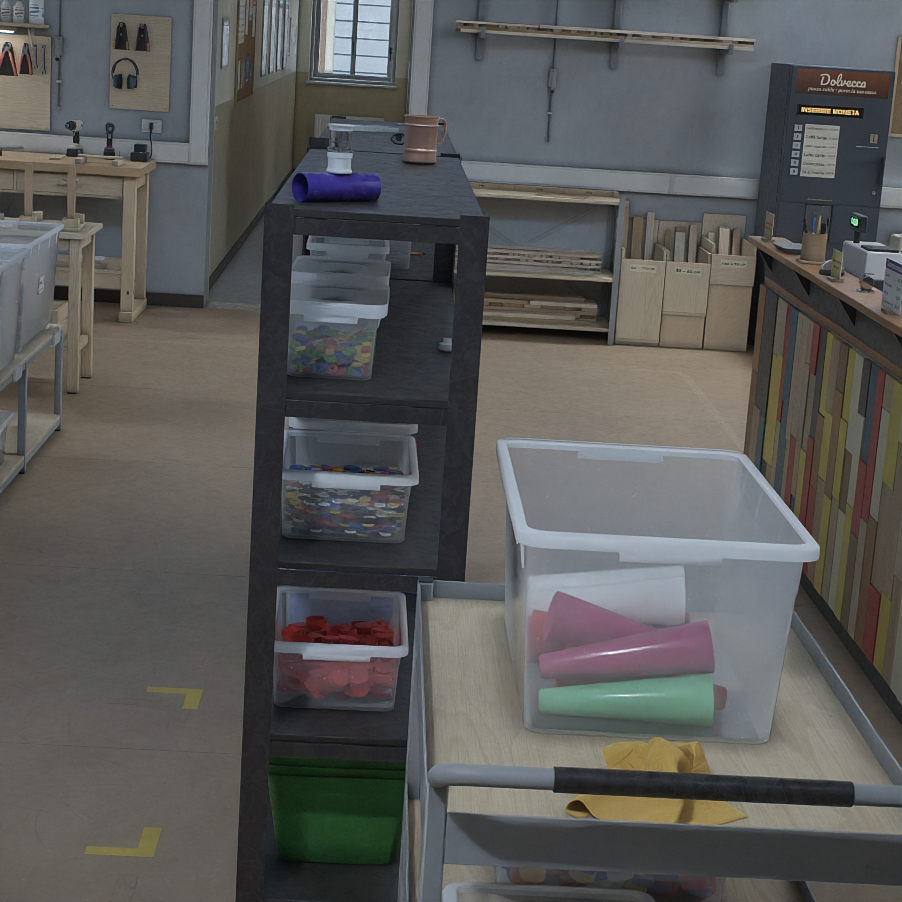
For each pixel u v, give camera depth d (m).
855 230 6.720
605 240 11.475
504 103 11.272
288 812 3.692
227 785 4.406
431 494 3.987
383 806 3.696
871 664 5.433
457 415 3.366
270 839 3.832
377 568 3.432
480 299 3.320
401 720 3.607
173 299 11.473
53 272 7.693
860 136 10.687
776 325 6.983
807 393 6.416
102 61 11.153
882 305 5.407
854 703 2.533
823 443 6.133
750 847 2.108
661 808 2.174
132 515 6.695
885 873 2.119
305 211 3.281
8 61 11.123
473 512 7.050
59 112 11.214
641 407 9.288
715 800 2.020
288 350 3.537
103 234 11.385
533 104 11.278
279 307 3.314
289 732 3.509
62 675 5.055
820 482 6.145
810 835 2.106
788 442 6.672
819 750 2.425
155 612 5.635
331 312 3.445
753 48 10.937
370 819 3.706
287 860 3.733
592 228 11.456
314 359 3.511
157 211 11.362
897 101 11.320
